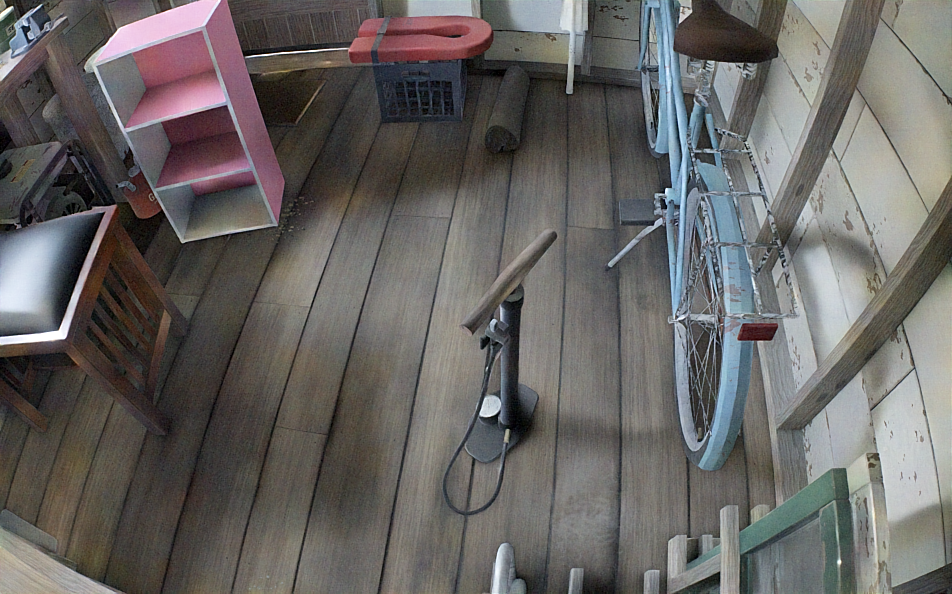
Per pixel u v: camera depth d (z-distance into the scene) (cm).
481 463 136.7
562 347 156.9
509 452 138.3
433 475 135.2
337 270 175.3
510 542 124.4
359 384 151.1
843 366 105.0
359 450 139.5
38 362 140.6
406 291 169.5
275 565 120.8
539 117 219.9
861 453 100.1
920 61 77.7
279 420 144.7
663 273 170.4
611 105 224.8
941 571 53.9
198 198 198.1
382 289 170.2
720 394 90.0
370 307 166.3
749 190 187.5
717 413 91.5
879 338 95.2
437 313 164.2
